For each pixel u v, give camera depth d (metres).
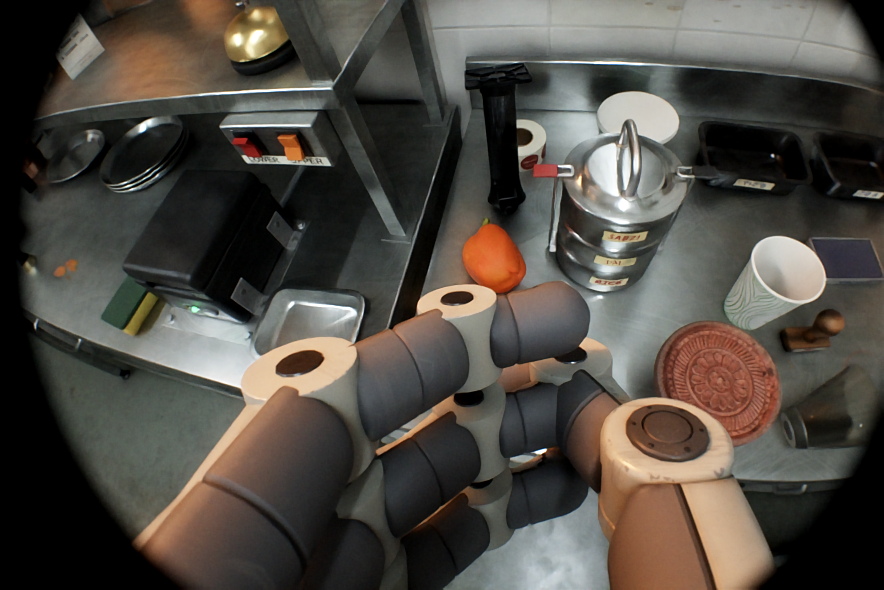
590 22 0.596
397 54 0.714
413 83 0.764
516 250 0.499
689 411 0.088
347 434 0.068
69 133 0.979
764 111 0.613
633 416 0.088
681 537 0.059
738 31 0.550
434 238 0.699
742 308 0.426
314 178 0.698
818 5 0.476
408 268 0.573
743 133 0.579
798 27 0.516
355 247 0.601
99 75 0.506
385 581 0.087
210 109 0.423
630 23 0.583
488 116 0.492
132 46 0.538
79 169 0.855
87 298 0.623
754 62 0.584
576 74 0.639
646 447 0.078
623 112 0.565
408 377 0.081
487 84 0.450
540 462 0.123
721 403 0.335
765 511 0.969
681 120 0.658
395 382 0.079
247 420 0.062
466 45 0.674
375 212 0.635
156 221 0.504
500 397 0.109
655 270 0.515
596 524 1.034
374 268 0.576
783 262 0.416
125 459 1.280
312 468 0.057
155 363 0.538
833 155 0.566
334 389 0.070
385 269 0.572
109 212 0.741
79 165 0.865
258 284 0.563
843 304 0.448
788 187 0.524
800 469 0.362
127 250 0.671
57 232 0.740
